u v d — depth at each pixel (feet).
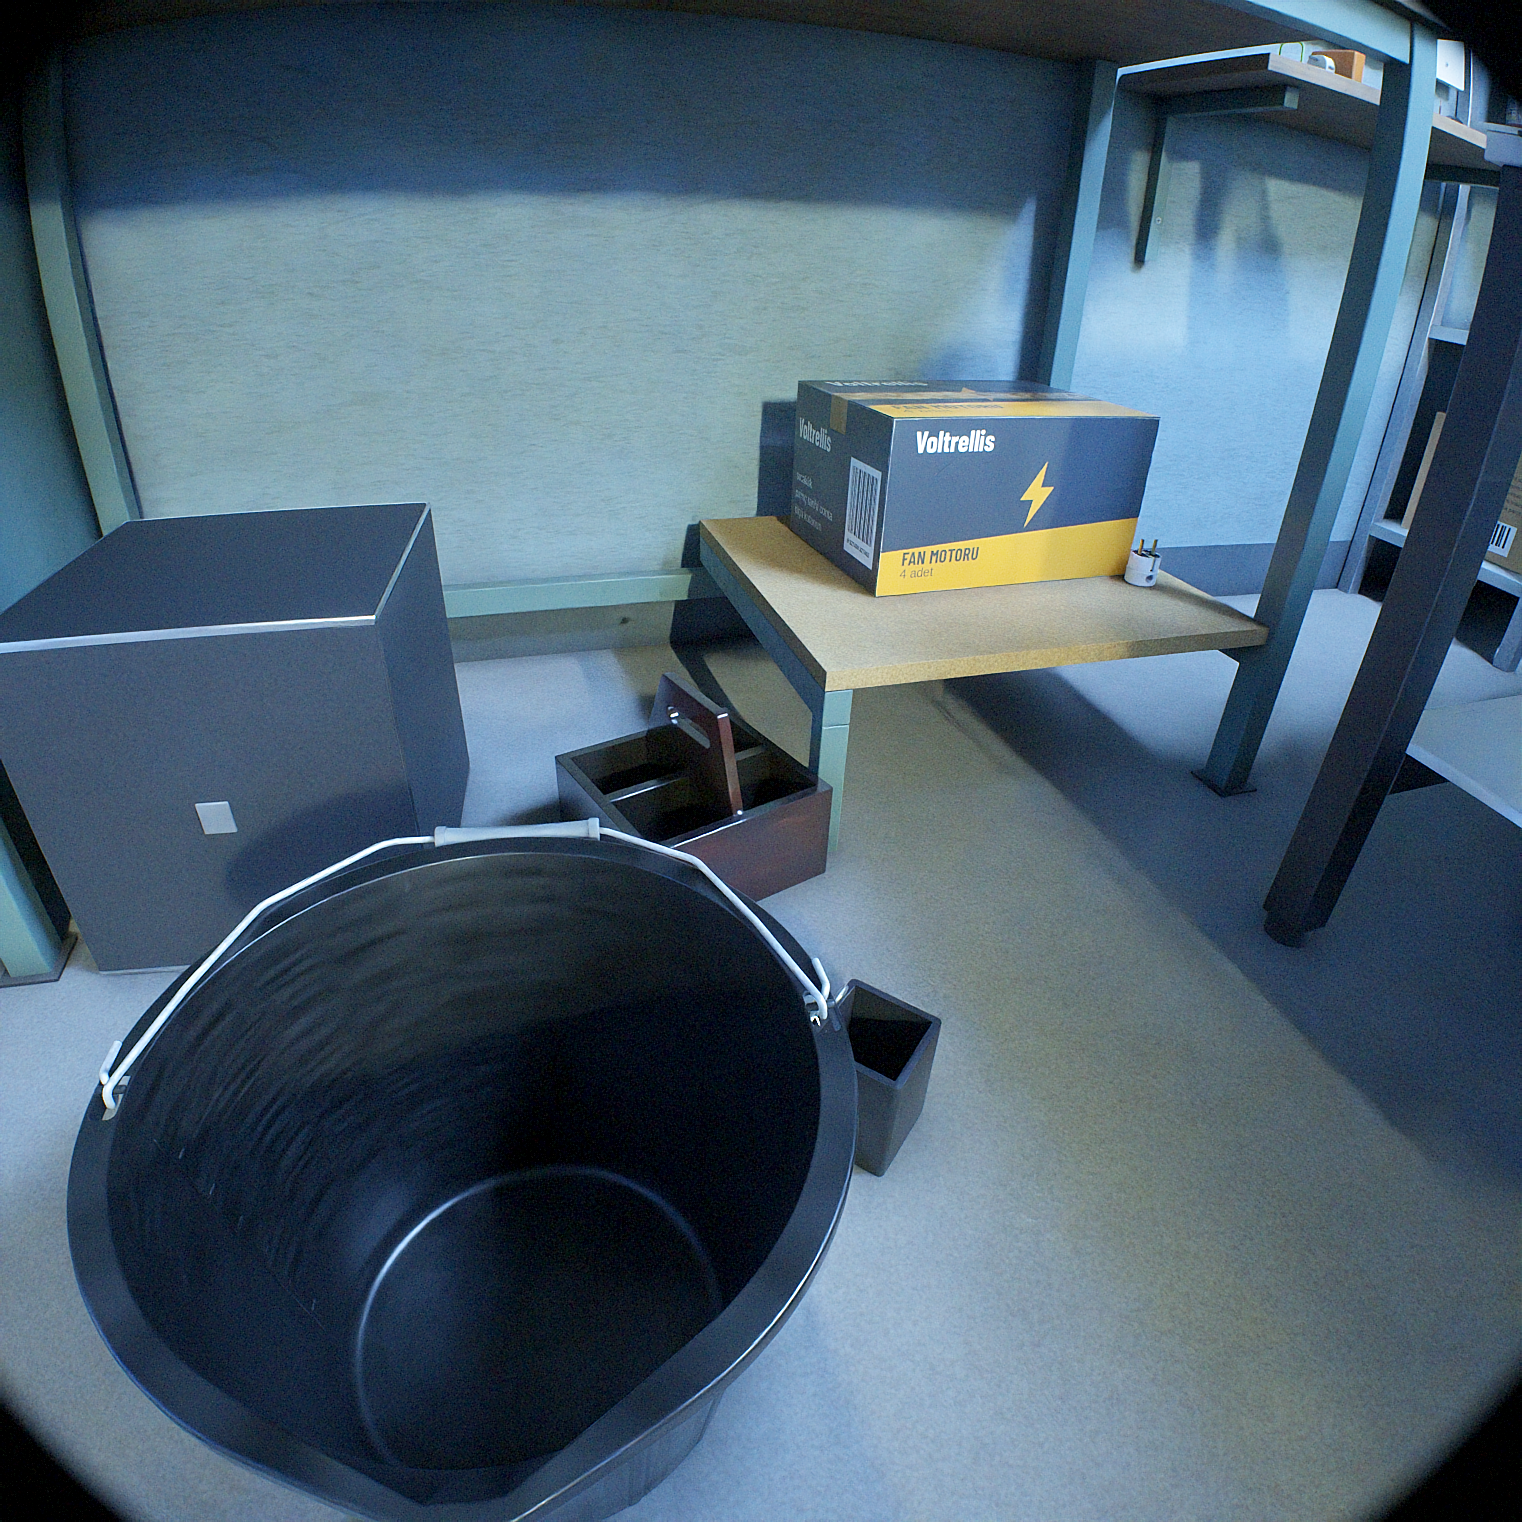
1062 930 2.761
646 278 3.706
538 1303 1.667
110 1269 0.901
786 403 4.160
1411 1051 2.312
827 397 3.416
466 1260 1.736
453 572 4.112
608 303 3.715
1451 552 2.004
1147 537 5.168
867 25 3.306
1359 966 2.620
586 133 3.351
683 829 2.928
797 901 2.848
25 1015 2.263
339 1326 1.542
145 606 2.090
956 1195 1.961
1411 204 2.391
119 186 2.942
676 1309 1.671
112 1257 0.914
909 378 4.266
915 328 4.147
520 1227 1.808
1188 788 3.519
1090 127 3.650
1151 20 2.822
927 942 2.698
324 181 3.168
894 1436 1.511
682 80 3.342
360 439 3.700
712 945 1.556
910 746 3.750
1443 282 4.699
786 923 2.754
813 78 3.465
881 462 3.063
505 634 4.340
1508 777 2.173
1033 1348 1.654
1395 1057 2.296
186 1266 1.103
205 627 1.981
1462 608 2.112
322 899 1.494
